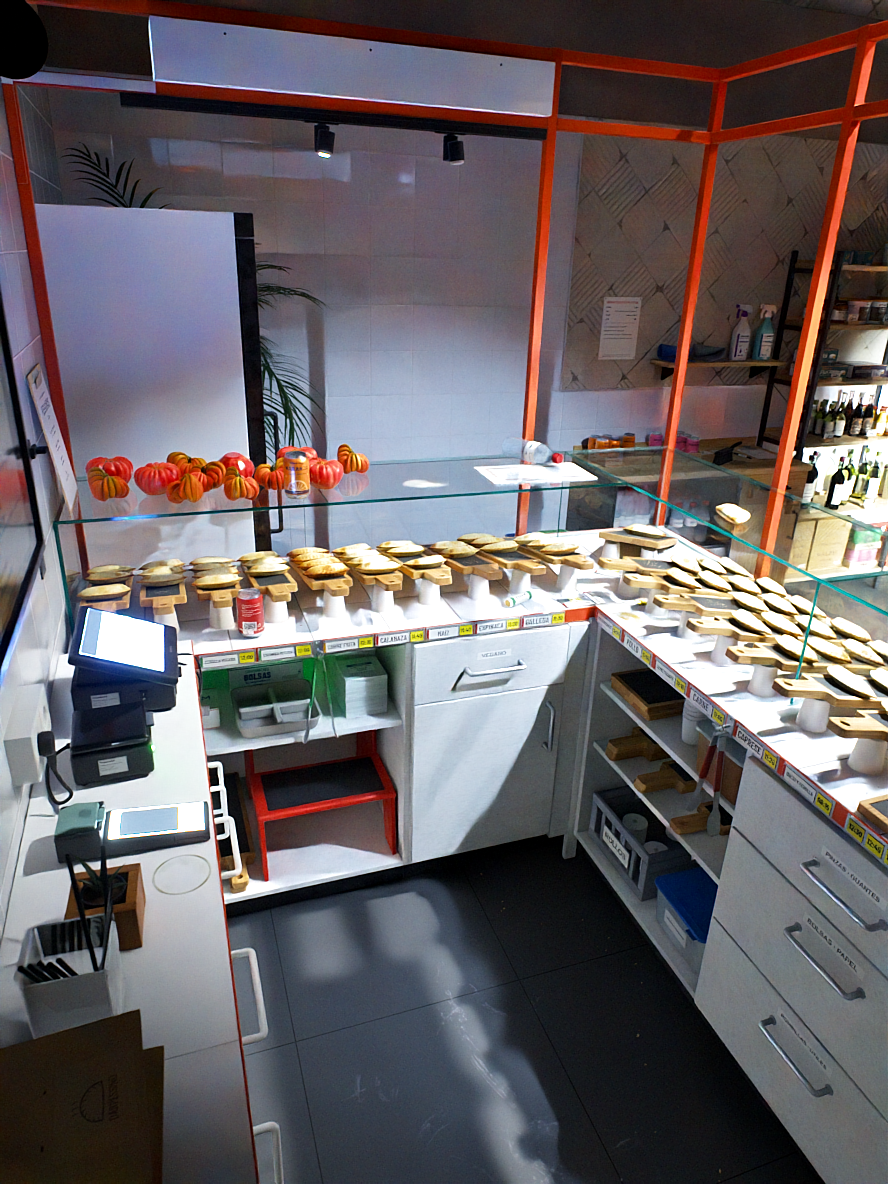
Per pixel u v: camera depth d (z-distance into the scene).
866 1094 1.448
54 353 2.075
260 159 3.187
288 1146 1.726
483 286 3.676
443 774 2.280
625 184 3.712
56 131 2.937
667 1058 1.944
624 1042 1.980
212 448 2.526
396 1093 1.843
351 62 2.018
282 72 1.977
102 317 2.286
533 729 2.327
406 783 2.273
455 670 2.157
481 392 3.869
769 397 4.402
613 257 3.828
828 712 1.673
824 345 4.012
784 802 1.576
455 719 2.220
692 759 1.971
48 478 1.930
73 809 1.220
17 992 0.989
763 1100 1.843
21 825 1.257
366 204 3.379
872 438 4.363
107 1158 0.657
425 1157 1.714
